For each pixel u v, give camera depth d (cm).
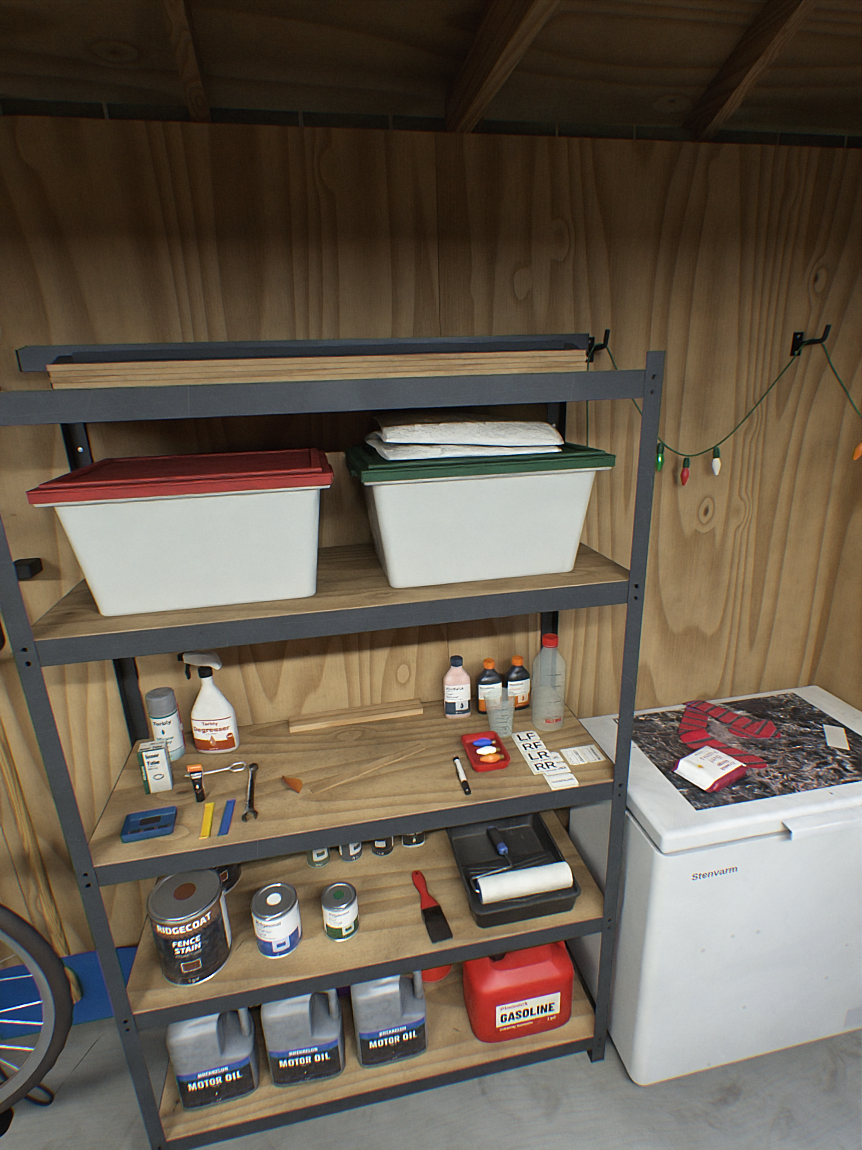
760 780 144.8
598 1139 148.3
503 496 115.6
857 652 179.5
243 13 113.7
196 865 120.9
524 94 138.1
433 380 101.1
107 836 124.2
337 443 145.8
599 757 143.9
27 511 136.8
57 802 110.7
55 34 113.8
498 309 143.6
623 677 127.3
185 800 134.1
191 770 131.5
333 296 135.7
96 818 163.5
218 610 111.8
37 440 132.8
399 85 132.3
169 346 123.8
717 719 170.5
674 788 143.2
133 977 137.2
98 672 151.3
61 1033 120.4
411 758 146.2
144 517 103.7
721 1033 154.9
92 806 162.2
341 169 128.5
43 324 126.4
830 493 178.3
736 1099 155.5
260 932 138.8
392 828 127.7
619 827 140.2
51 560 141.0
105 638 103.4
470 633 168.8
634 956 148.1
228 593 113.0
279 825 125.6
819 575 186.7
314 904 154.7
